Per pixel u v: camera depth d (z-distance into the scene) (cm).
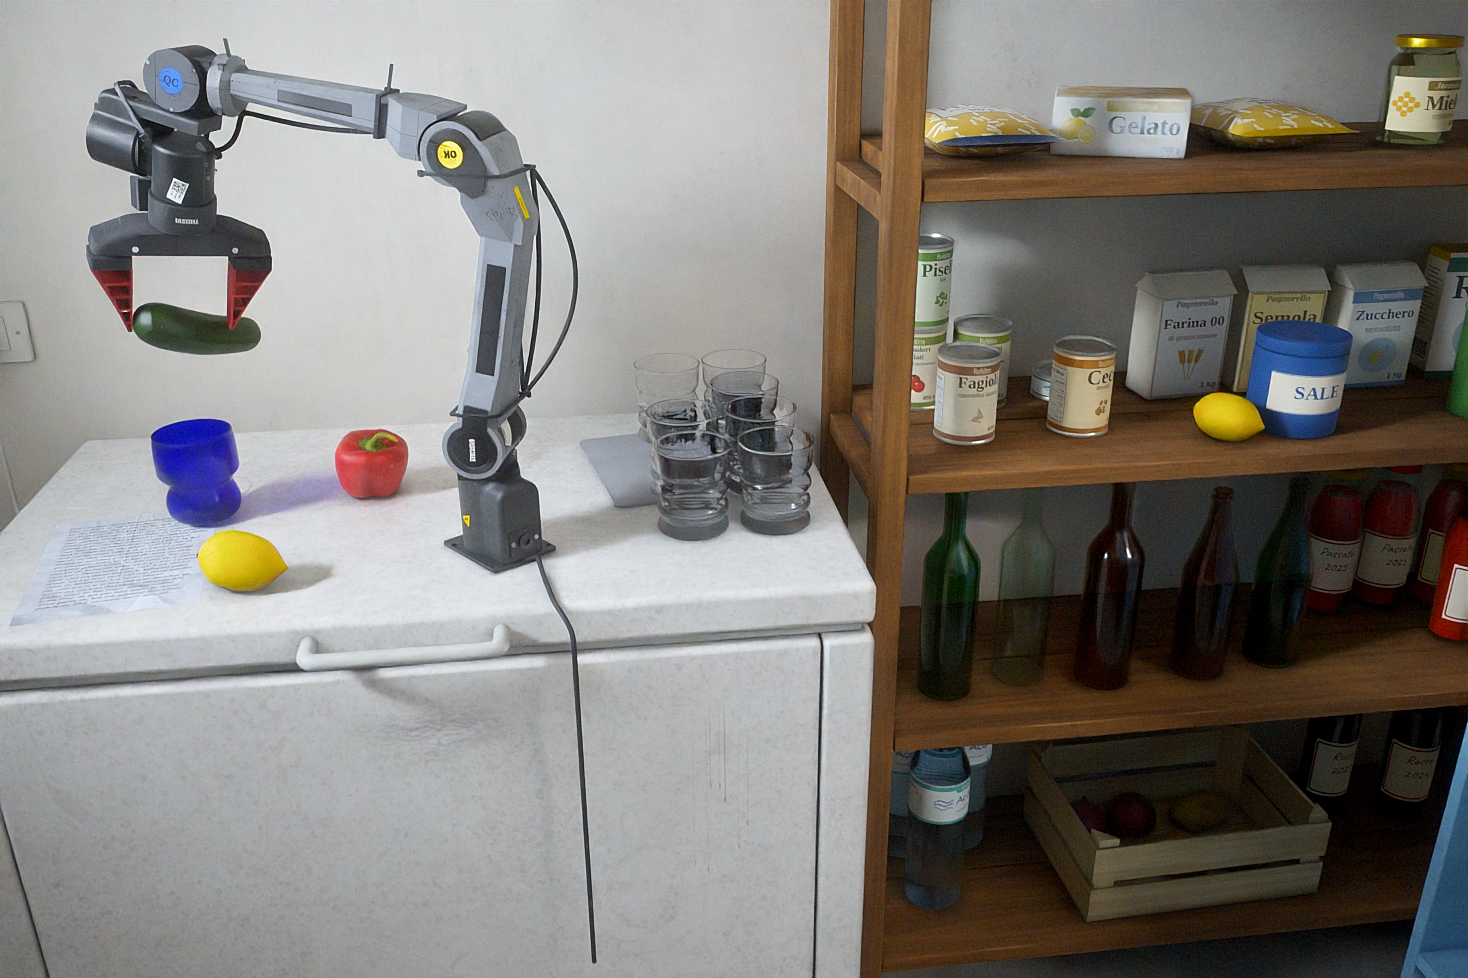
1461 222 183.9
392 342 171.0
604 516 141.8
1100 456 154.3
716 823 135.7
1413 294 171.6
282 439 164.3
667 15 159.1
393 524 140.2
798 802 136.0
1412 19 171.3
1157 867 182.6
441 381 173.9
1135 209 176.9
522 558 131.0
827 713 132.0
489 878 134.8
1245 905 187.8
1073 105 147.3
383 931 135.7
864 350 180.0
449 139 114.3
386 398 173.9
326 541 136.4
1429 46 146.6
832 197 164.8
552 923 138.2
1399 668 177.7
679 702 129.2
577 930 139.0
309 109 117.2
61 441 170.5
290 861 130.7
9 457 170.5
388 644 122.4
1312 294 169.7
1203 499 196.7
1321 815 184.4
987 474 150.2
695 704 129.5
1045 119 170.3
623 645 127.1
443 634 122.7
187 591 126.1
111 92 119.9
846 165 159.3
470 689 125.5
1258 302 169.8
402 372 172.7
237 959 134.8
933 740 164.4
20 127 154.7
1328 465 155.7
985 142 141.3
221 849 129.1
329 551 134.2
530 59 159.1
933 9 162.9
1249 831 183.0
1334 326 161.0
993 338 165.6
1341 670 177.3
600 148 164.4
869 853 170.2
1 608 123.2
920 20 128.7
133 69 153.8
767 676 129.3
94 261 123.7
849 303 170.6
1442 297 175.1
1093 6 165.3
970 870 195.3
